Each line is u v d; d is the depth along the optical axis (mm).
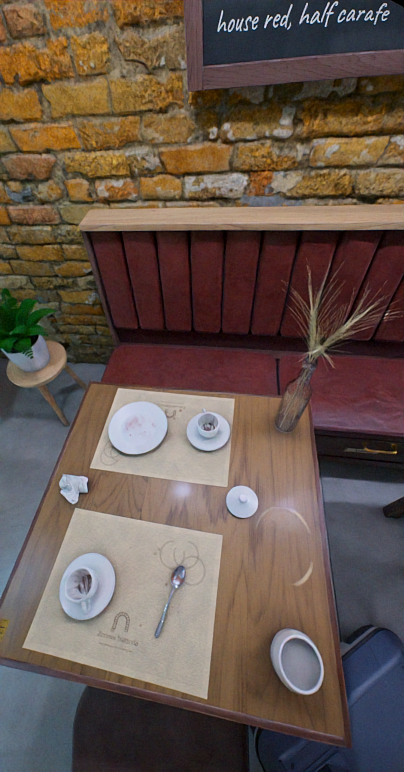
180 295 1267
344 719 498
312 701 513
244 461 773
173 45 803
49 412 1820
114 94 900
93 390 948
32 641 587
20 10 784
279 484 732
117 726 703
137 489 751
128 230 1069
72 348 1965
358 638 1005
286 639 507
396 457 1308
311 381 1253
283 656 516
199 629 578
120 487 757
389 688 850
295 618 578
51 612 612
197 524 692
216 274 1170
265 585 612
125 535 689
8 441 1720
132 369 1366
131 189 1107
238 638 567
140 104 908
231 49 760
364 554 1262
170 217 1052
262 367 1320
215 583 621
